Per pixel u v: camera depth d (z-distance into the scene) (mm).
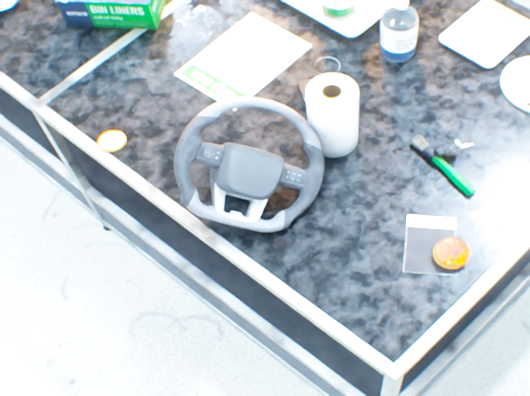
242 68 2290
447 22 2316
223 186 1954
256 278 1996
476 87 2202
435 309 1915
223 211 1967
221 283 2530
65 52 2371
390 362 1863
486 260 1963
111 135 2207
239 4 2405
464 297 1923
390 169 2102
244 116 2213
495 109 2164
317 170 2034
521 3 2333
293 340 2426
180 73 2298
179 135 2200
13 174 3156
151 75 2304
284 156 2144
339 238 2021
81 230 3016
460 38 2263
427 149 2089
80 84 2309
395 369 1854
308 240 2025
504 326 2719
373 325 1909
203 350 2763
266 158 1970
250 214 1998
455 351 2369
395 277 1961
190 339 2785
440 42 2284
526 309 2740
